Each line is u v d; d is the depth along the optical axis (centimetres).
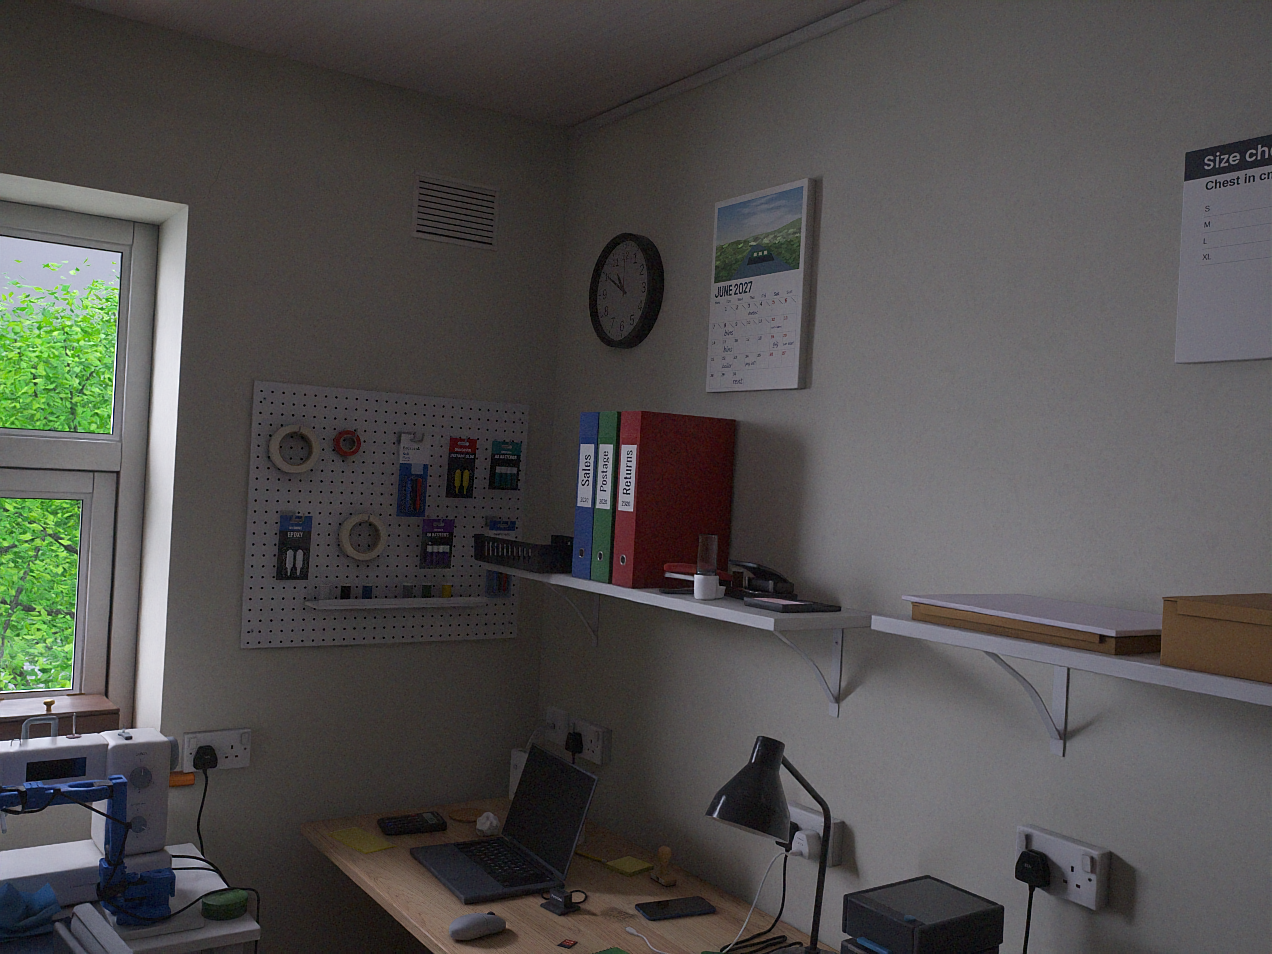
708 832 247.8
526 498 307.0
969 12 198.4
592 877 242.7
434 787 294.4
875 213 214.8
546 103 290.1
